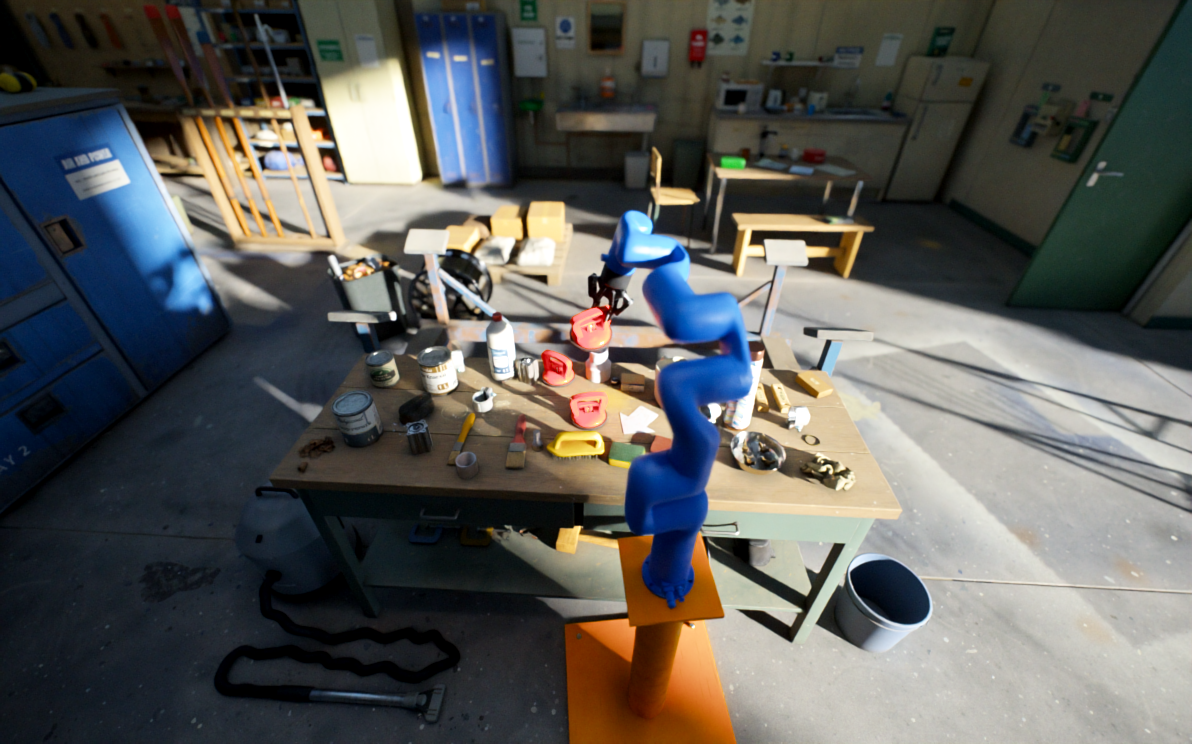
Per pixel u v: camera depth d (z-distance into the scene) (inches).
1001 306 149.33
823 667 66.86
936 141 211.84
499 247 158.27
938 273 167.74
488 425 58.46
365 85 214.88
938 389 116.26
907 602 68.66
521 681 65.14
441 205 220.33
